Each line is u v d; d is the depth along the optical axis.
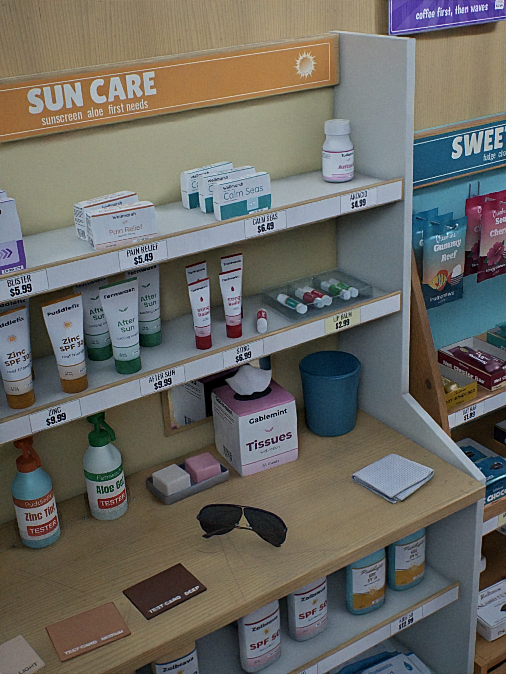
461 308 1.941
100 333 1.390
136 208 1.271
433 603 1.622
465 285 1.924
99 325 1.386
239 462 1.570
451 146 1.743
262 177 1.376
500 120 1.794
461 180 1.815
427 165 1.725
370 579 1.578
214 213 1.367
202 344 1.422
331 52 1.522
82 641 1.228
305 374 1.642
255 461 1.574
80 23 1.310
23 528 1.413
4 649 1.223
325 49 1.513
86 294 1.372
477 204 1.814
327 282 1.603
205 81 1.411
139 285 1.410
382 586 1.603
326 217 1.417
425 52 1.677
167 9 1.375
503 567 1.986
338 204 1.422
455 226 1.648
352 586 1.578
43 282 1.192
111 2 1.325
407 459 1.575
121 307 1.330
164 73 1.369
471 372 1.796
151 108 1.376
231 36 1.449
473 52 1.742
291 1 1.488
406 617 1.591
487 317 1.998
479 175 1.838
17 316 1.254
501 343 1.904
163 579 1.335
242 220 1.333
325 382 1.625
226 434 1.592
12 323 1.251
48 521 1.414
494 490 1.782
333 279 1.614
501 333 1.912
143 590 1.315
